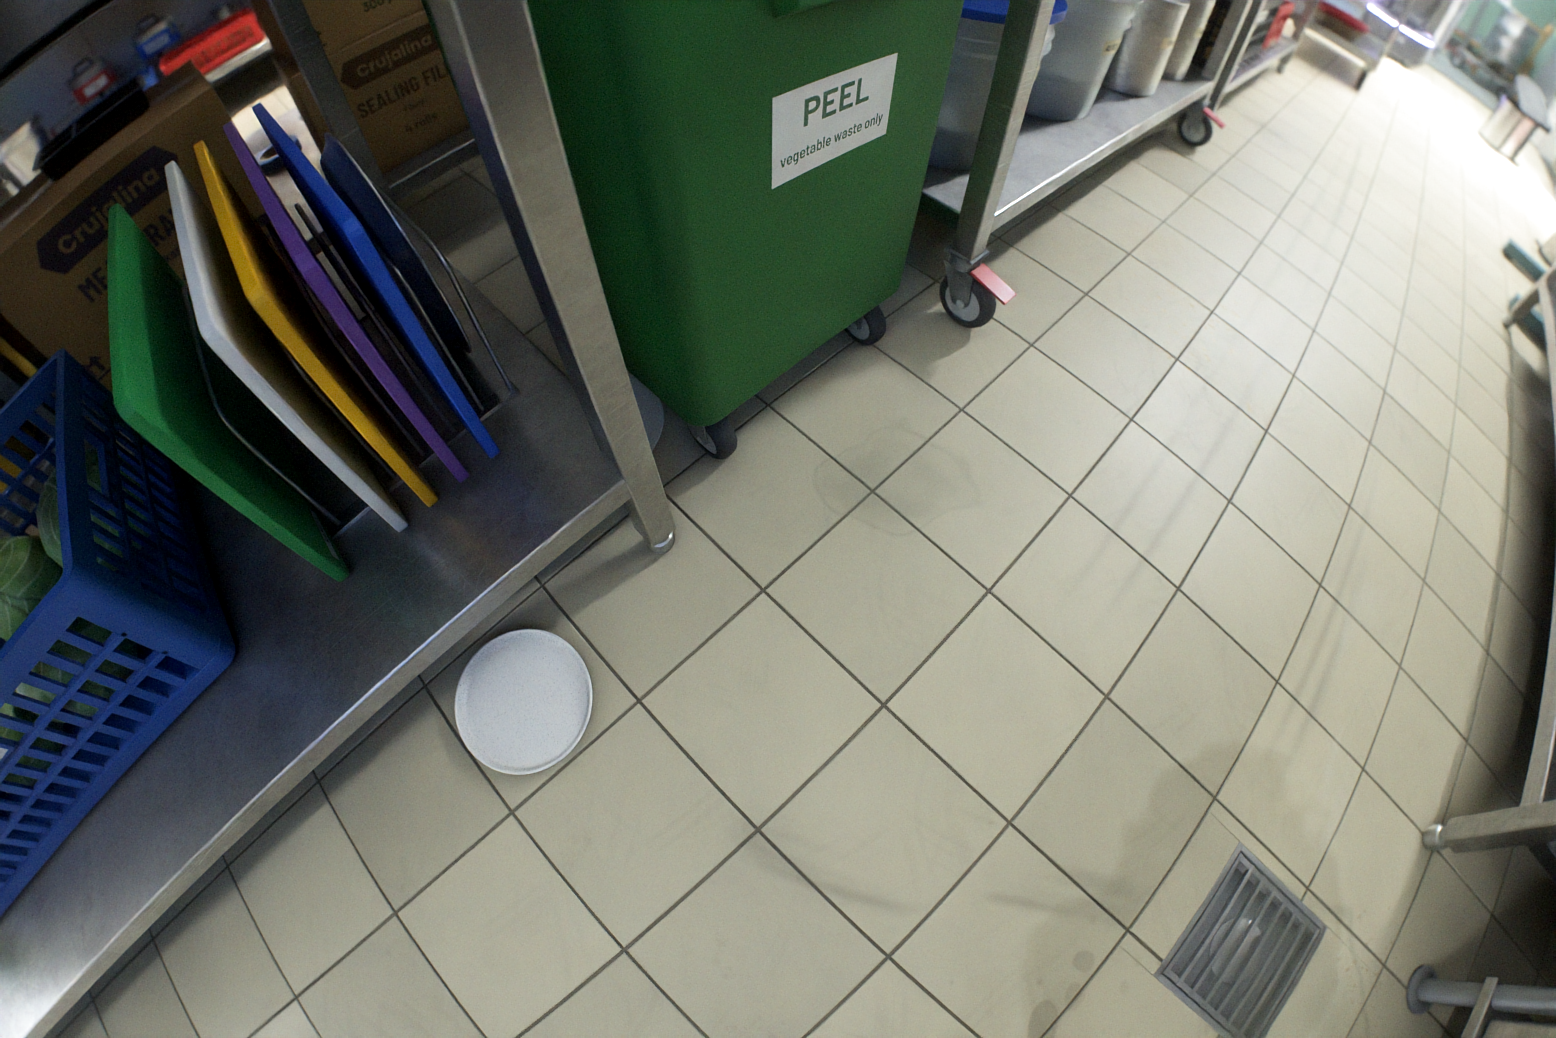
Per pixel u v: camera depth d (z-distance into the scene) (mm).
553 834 637
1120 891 597
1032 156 879
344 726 504
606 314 434
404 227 814
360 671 516
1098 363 934
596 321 432
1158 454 857
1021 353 942
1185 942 563
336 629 534
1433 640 708
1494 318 1102
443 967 562
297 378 491
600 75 359
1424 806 598
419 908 590
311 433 419
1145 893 593
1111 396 904
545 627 745
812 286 675
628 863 625
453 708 698
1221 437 873
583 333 431
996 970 567
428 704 699
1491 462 869
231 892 574
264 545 574
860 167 573
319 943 559
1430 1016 461
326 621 537
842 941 588
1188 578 767
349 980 543
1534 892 504
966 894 606
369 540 577
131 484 482
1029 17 521
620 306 638
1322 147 1427
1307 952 536
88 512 376
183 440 342
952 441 863
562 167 321
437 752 673
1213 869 598
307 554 486
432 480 607
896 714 699
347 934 568
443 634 540
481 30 229
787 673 721
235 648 521
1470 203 1436
